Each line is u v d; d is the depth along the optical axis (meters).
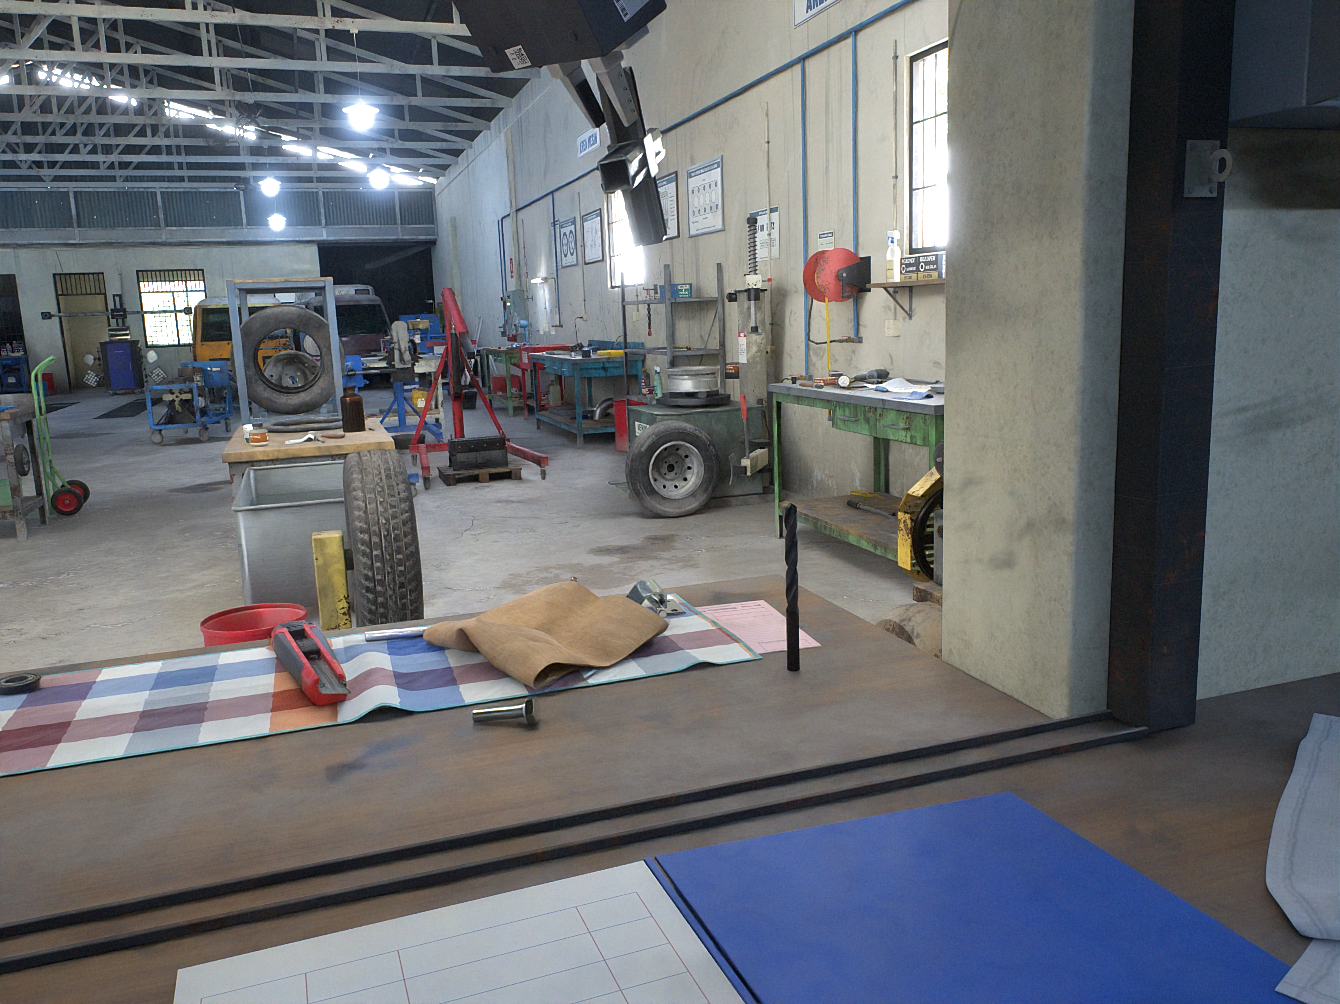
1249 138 0.671
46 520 7.036
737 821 0.580
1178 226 0.617
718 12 7.588
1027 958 0.439
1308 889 0.484
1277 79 0.607
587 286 11.765
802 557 5.311
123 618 4.669
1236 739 0.661
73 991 0.453
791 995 0.413
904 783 0.613
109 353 20.557
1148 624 0.661
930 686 0.771
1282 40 0.602
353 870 0.544
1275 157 0.681
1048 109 0.660
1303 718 0.689
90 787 0.656
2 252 21.373
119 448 11.457
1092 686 0.700
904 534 2.704
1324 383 0.726
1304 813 0.563
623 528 6.193
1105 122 0.634
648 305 9.517
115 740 0.725
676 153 8.678
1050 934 0.457
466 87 14.422
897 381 5.196
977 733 0.685
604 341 11.165
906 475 5.756
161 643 4.275
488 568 5.335
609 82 0.634
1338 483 0.745
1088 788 0.603
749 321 6.846
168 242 22.039
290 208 22.475
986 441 0.753
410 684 0.813
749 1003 0.408
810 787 0.617
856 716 0.721
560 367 10.332
